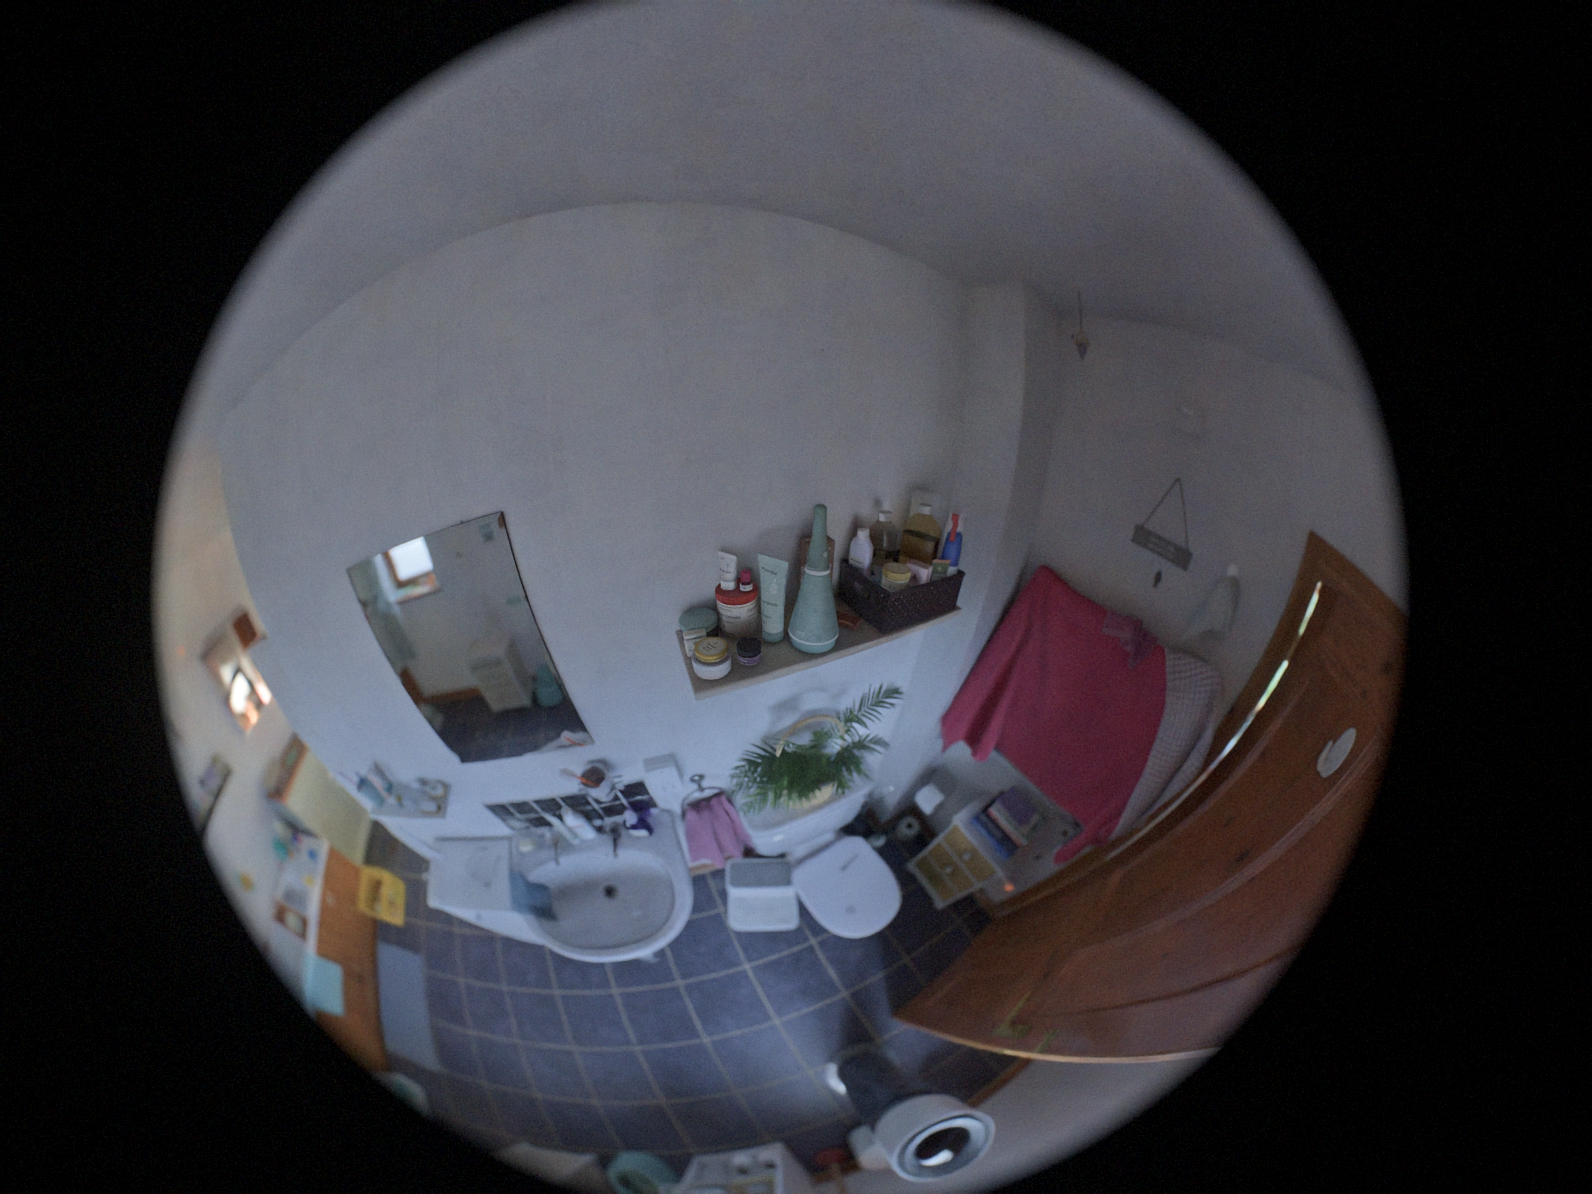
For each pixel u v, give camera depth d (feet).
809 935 3.442
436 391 0.899
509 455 1.308
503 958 1.849
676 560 2.033
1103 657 1.928
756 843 3.245
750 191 0.888
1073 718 2.214
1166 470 1.262
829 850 3.755
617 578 1.915
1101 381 1.533
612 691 2.252
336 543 0.775
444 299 0.628
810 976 2.777
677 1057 1.255
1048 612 2.398
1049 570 2.395
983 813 2.985
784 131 0.406
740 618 2.089
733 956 3.080
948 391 2.246
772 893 3.735
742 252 1.241
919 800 4.042
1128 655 1.699
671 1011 2.035
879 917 2.802
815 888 3.255
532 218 0.610
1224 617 0.867
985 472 2.400
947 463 2.592
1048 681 2.440
